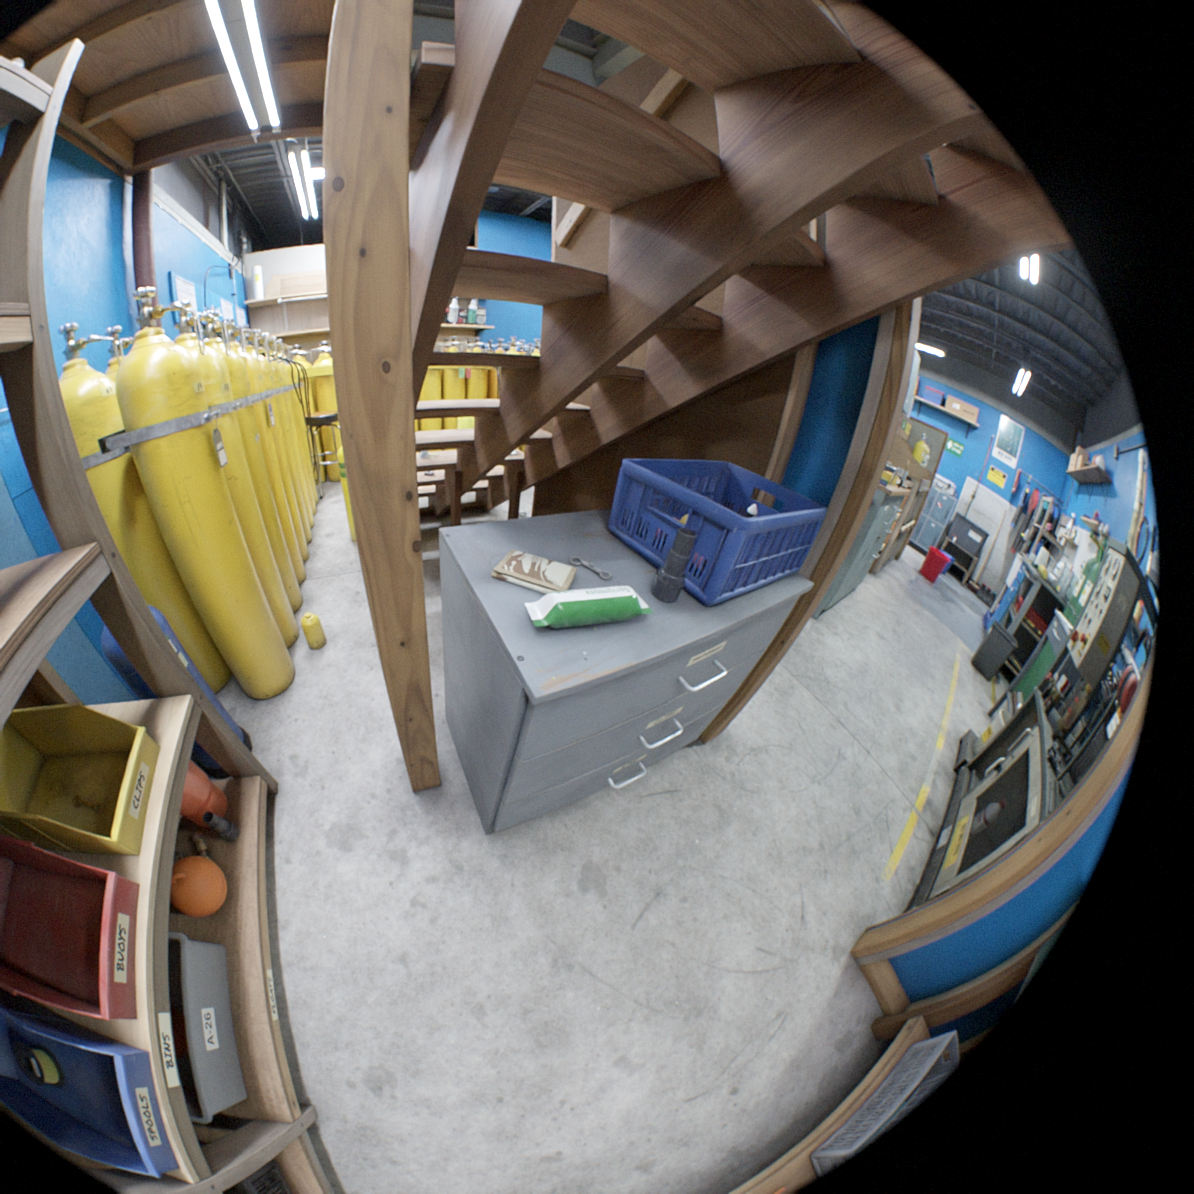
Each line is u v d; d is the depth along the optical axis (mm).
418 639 569
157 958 209
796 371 530
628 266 465
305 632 1358
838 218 228
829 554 558
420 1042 365
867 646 1259
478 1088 264
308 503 2333
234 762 745
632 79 391
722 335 637
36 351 209
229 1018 282
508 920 621
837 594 1395
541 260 485
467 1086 269
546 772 578
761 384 630
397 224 249
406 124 181
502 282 558
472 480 1578
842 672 1148
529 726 440
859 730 871
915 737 726
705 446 857
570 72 630
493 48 81
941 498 1936
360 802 888
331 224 232
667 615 489
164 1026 129
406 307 303
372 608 505
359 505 413
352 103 152
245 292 2351
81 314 605
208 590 876
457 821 851
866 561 1410
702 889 606
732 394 721
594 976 479
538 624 443
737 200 229
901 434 1645
